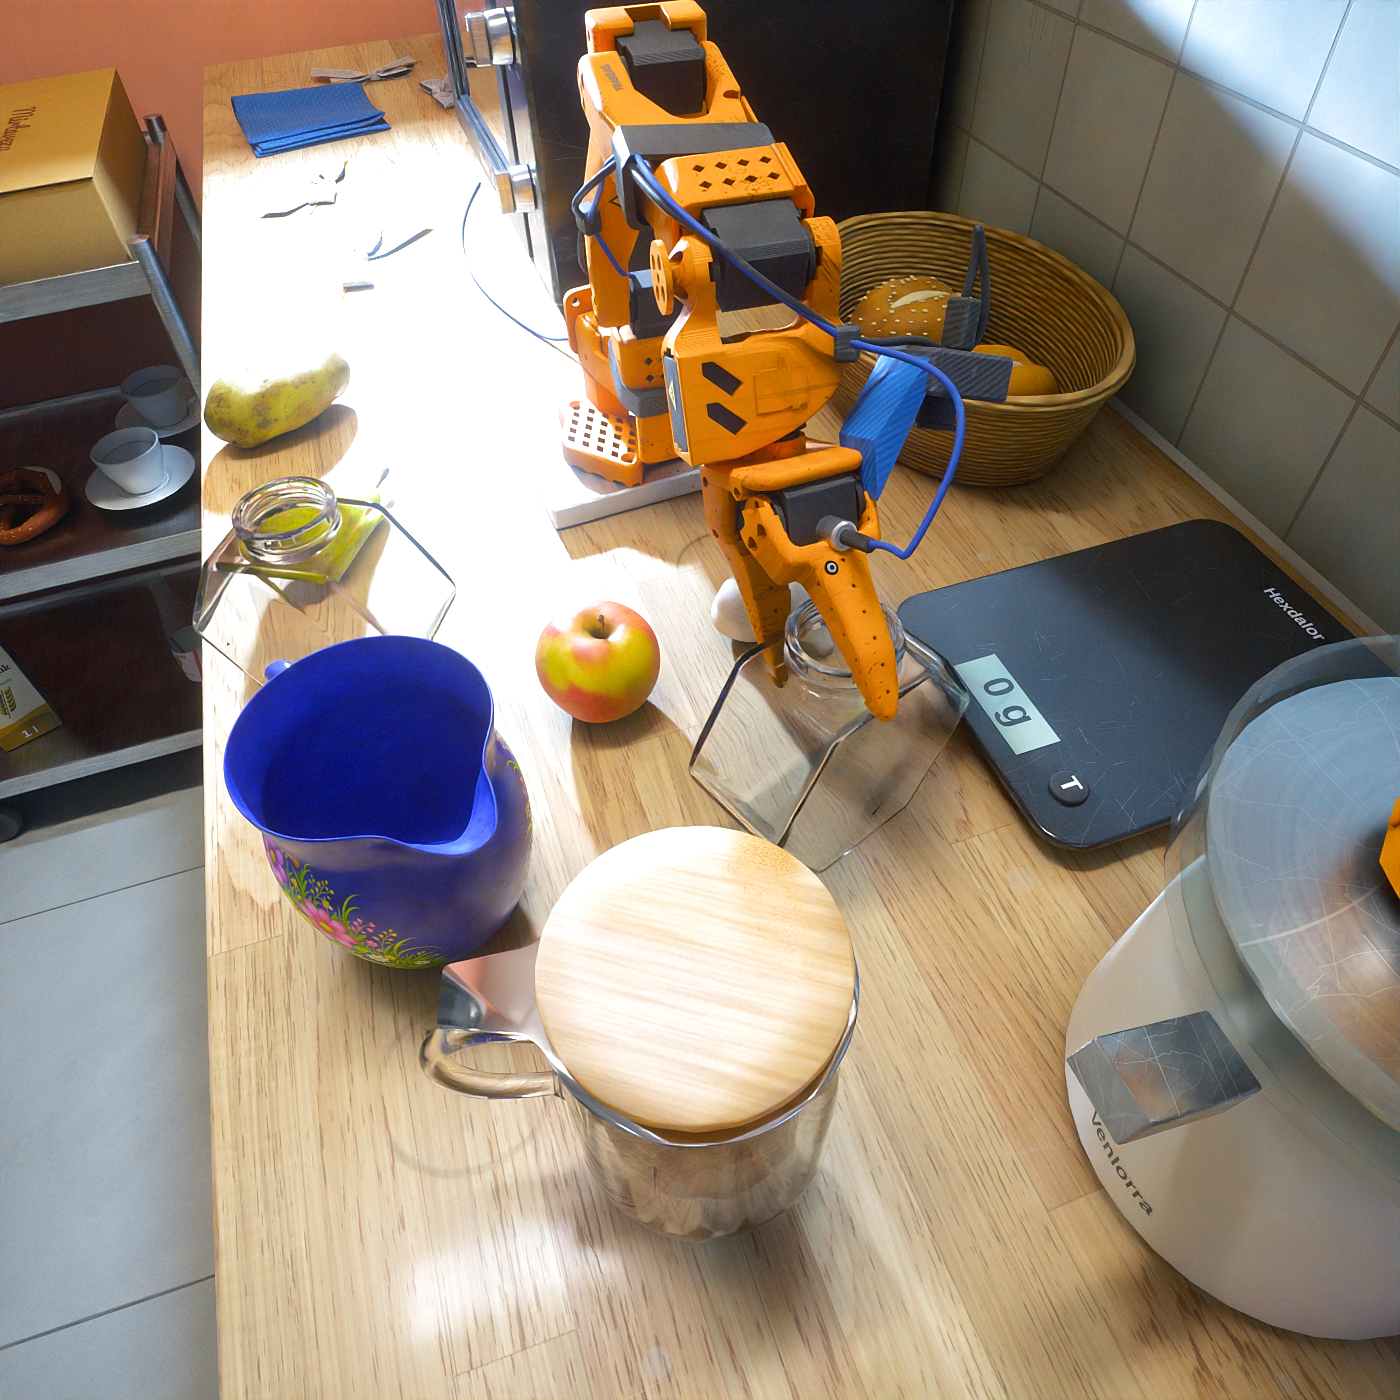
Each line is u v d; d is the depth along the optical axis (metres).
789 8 0.644
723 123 0.362
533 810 0.459
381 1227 0.342
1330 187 0.474
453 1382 0.311
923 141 0.744
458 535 0.594
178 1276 1.127
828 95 0.695
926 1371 0.310
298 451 0.658
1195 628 0.501
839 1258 0.332
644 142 0.349
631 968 0.250
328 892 0.332
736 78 0.666
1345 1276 0.266
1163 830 0.442
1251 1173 0.266
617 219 0.459
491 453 0.649
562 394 0.664
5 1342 1.084
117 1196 1.187
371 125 1.056
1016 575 0.531
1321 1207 0.254
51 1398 1.048
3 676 1.400
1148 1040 0.230
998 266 0.685
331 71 1.179
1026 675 0.482
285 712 0.363
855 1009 0.251
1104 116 0.604
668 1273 0.331
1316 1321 0.292
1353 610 0.527
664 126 0.356
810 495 0.340
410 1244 0.338
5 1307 1.107
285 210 0.913
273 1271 0.333
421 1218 0.344
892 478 0.619
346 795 0.417
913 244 0.706
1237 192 0.527
